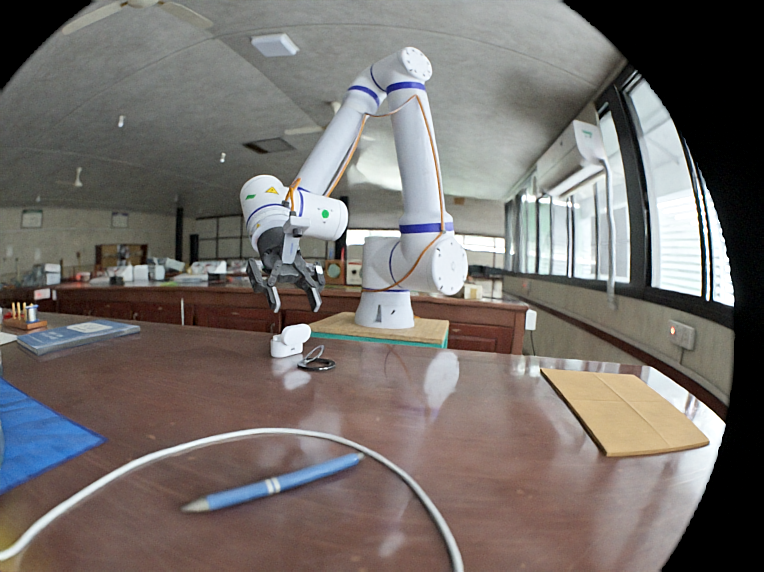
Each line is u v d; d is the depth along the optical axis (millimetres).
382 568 159
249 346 644
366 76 876
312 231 768
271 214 641
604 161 1513
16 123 2154
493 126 2839
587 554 134
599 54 892
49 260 7775
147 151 4848
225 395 404
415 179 885
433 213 899
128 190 7506
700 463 157
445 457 275
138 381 429
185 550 162
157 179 6869
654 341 1197
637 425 275
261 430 316
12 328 750
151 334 723
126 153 4725
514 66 1617
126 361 515
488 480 236
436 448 291
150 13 1388
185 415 342
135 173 6074
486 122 2809
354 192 9103
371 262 1107
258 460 269
